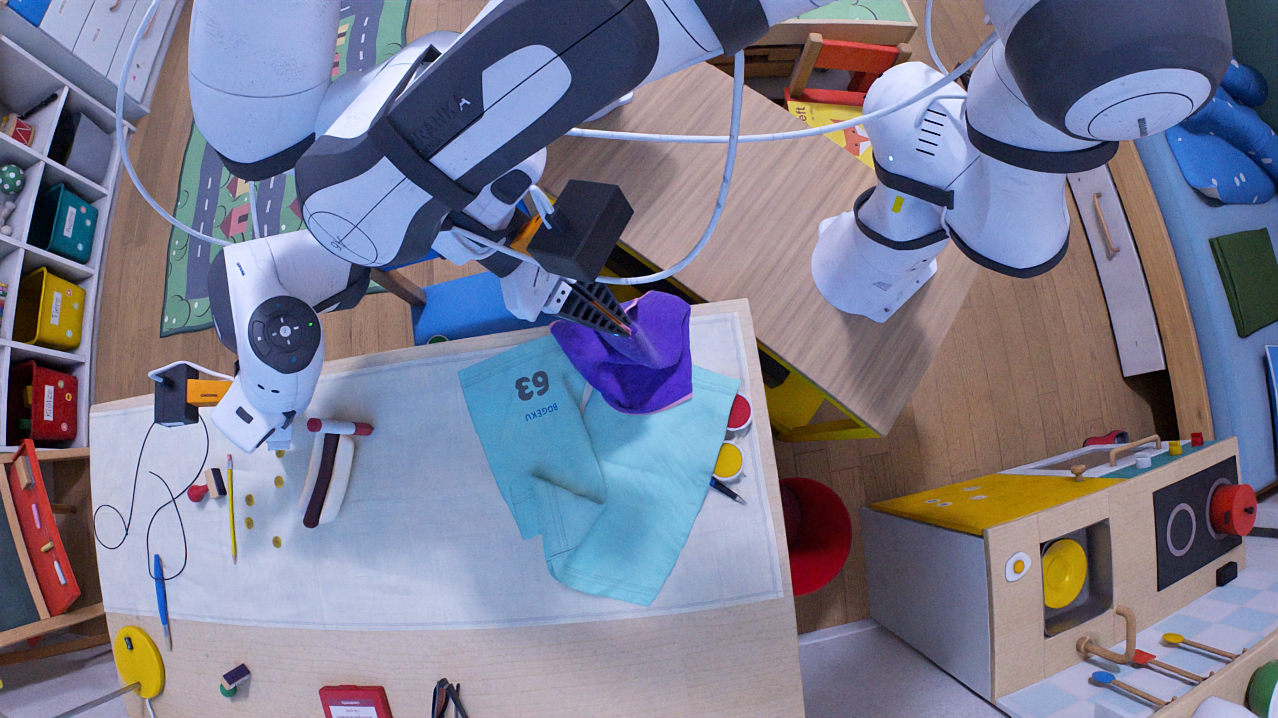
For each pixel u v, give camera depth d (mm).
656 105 833
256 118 282
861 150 1196
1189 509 719
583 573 637
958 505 990
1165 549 710
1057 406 1355
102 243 1501
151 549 654
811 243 786
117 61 1410
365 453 673
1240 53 1082
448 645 629
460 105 201
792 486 1275
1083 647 679
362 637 632
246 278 416
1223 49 103
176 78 1686
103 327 1497
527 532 641
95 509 664
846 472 1350
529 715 611
